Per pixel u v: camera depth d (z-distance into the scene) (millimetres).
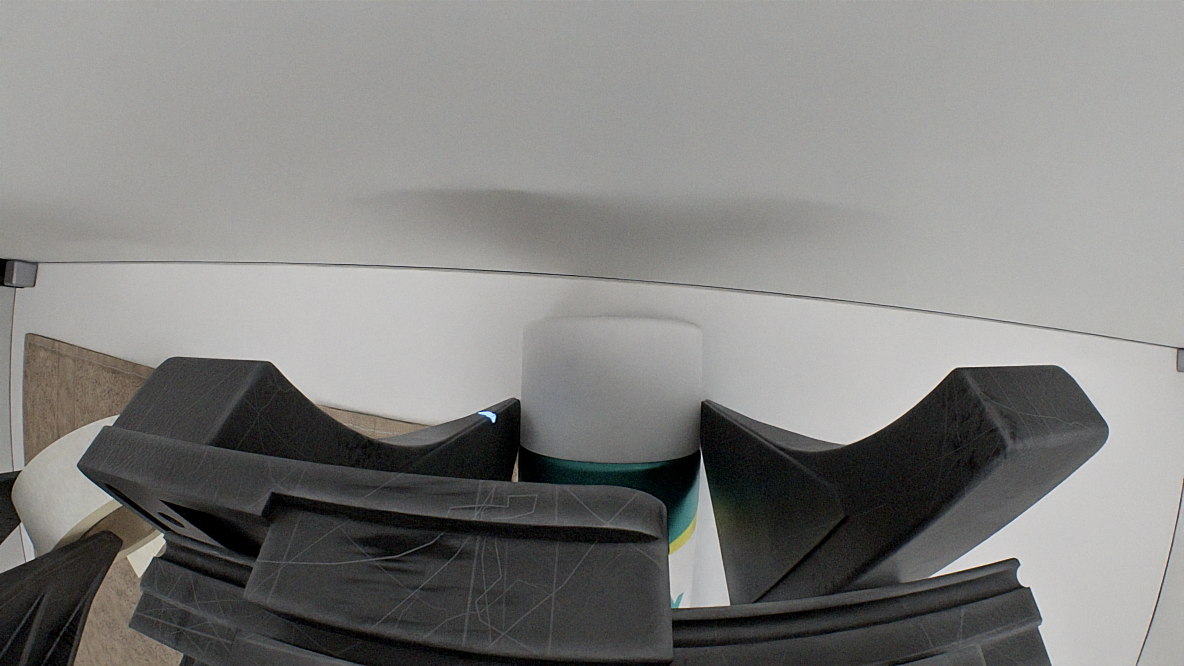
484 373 179
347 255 159
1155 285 73
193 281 180
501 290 180
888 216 74
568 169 71
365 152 65
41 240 117
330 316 179
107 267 181
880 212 73
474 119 55
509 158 68
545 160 68
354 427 174
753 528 92
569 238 119
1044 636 172
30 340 175
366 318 179
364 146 63
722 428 119
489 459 114
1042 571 174
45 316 180
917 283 127
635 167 69
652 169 69
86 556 97
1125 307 104
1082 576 174
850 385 178
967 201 59
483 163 70
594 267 159
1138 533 174
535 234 117
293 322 179
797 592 69
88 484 103
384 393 178
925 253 93
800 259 118
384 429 174
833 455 61
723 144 57
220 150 59
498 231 116
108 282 180
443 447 84
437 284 180
